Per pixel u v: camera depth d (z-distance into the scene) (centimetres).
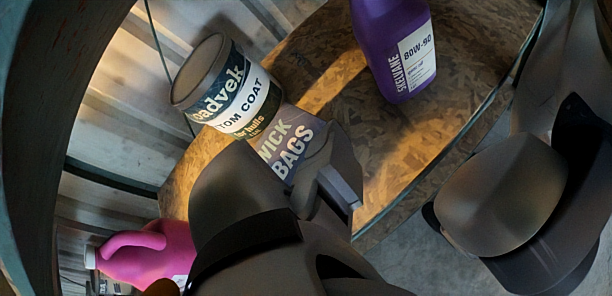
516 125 28.4
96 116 54.8
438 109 31.0
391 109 35.2
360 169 11.8
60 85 8.2
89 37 10.3
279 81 51.1
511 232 7.9
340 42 45.8
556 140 8.6
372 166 33.8
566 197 5.6
